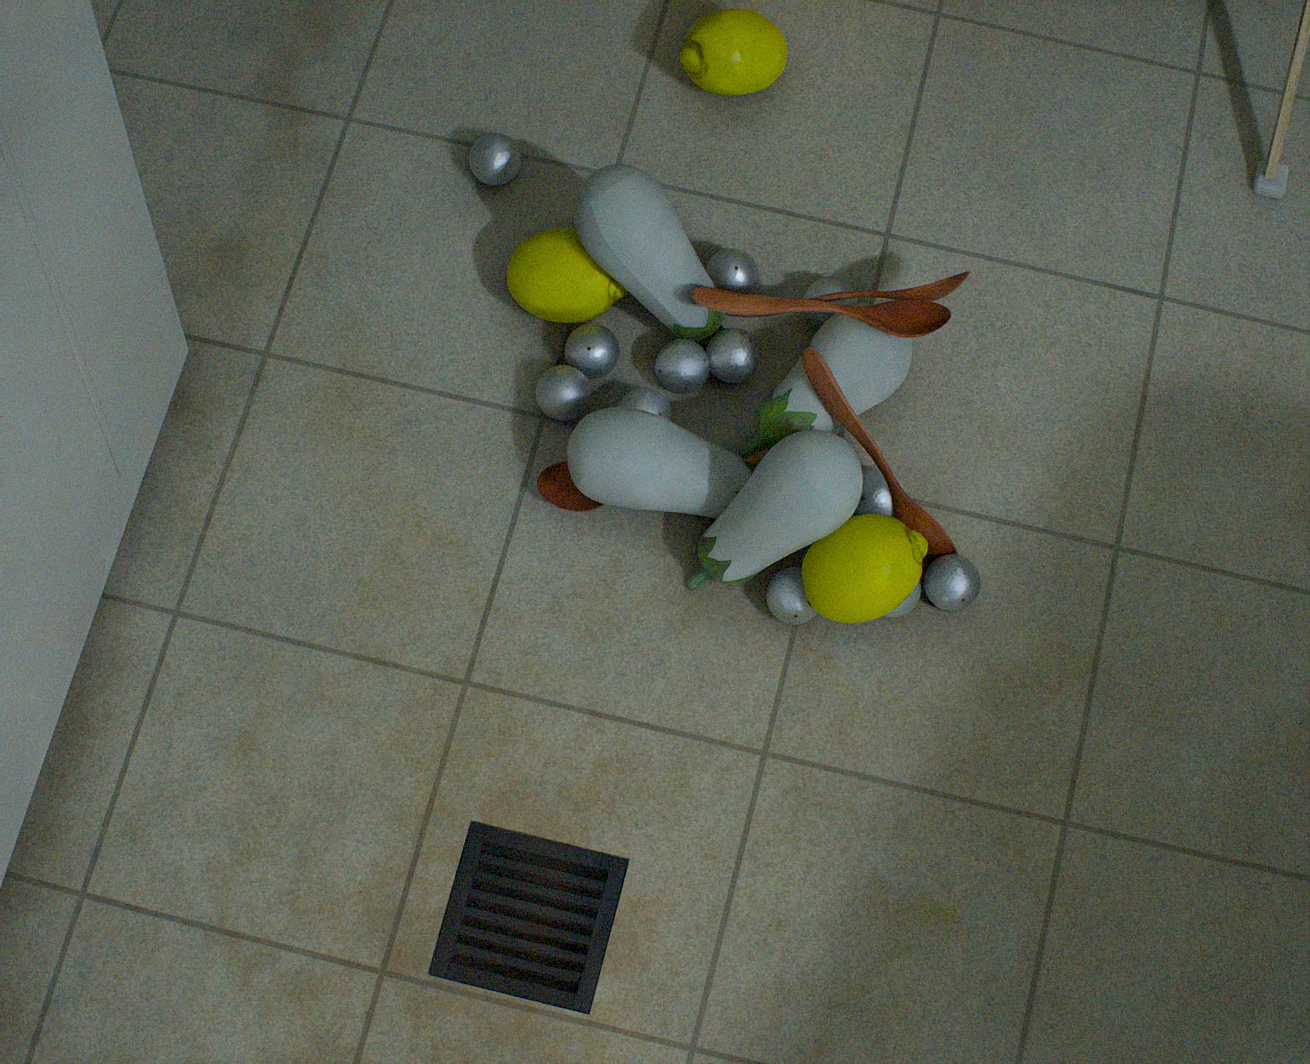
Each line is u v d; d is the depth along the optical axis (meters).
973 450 2.057
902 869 1.913
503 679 1.972
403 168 2.160
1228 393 2.082
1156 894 1.907
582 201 2.001
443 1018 1.862
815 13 2.231
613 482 1.960
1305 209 2.157
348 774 1.939
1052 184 2.162
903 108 2.191
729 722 1.960
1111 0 2.243
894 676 1.977
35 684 1.843
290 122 2.178
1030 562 2.018
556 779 1.939
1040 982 1.878
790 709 1.965
